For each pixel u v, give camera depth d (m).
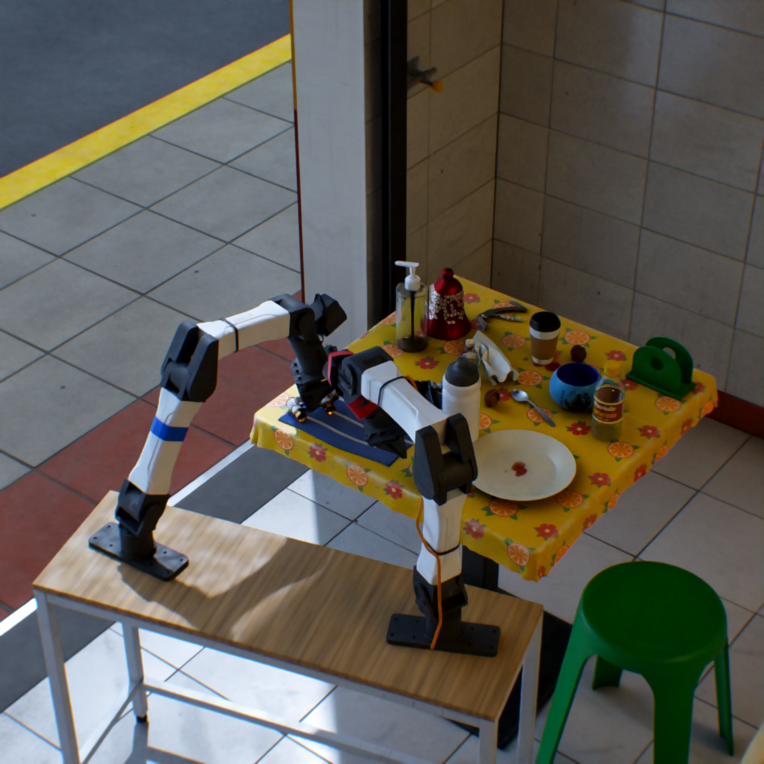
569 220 4.423
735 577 3.917
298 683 3.635
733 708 3.571
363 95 3.848
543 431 3.174
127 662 3.438
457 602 2.804
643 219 4.262
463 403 3.044
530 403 3.251
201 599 2.926
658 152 4.130
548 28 4.160
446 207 4.355
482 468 3.069
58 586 2.958
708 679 3.642
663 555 3.983
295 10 3.857
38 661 3.699
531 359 3.379
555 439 3.117
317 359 3.101
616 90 4.119
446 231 4.402
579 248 4.449
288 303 3.011
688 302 4.301
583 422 3.197
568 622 3.791
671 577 3.266
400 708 3.571
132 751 3.477
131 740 3.503
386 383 2.667
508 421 3.201
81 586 2.957
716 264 4.184
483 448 3.109
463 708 2.708
